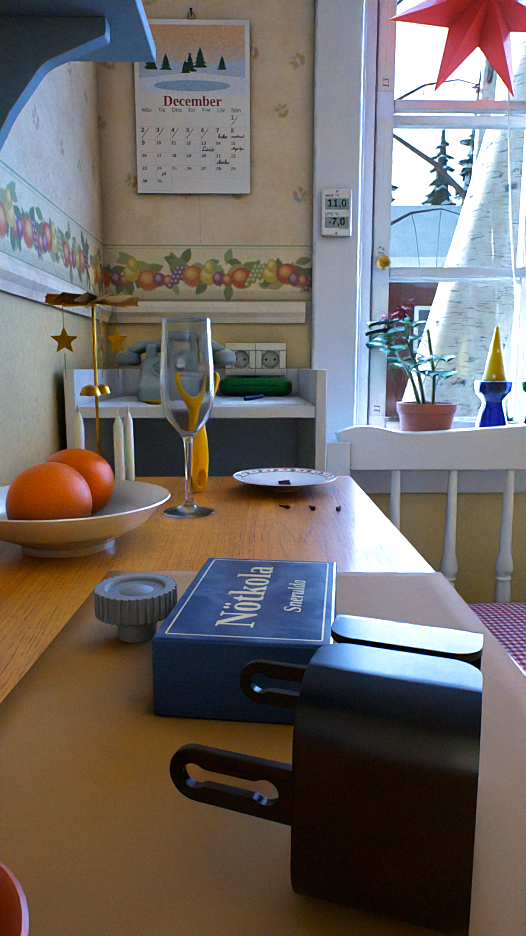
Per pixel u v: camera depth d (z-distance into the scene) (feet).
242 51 4.391
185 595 1.163
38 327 3.188
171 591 1.265
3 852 0.724
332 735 0.592
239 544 1.981
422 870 0.578
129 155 4.506
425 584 1.615
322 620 1.048
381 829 0.585
